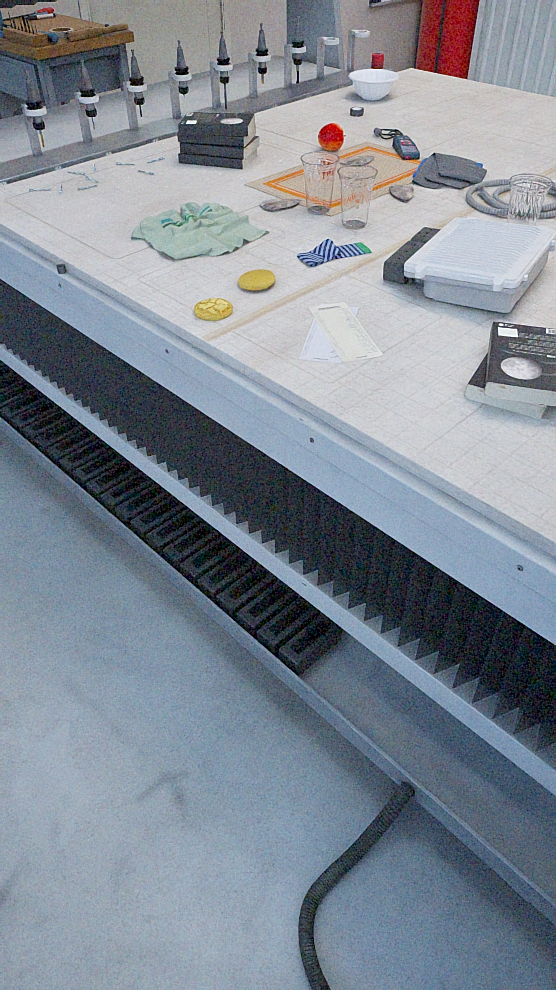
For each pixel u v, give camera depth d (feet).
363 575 4.406
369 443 3.629
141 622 5.964
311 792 4.887
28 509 6.988
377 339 4.284
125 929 4.288
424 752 4.628
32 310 6.039
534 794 4.419
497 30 12.729
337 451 3.728
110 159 6.747
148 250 5.249
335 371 4.034
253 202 5.914
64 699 5.438
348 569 4.526
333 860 4.561
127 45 12.648
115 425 6.054
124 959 4.174
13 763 5.066
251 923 4.303
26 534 6.737
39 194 6.101
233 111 7.994
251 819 4.757
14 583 6.294
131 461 6.010
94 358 5.562
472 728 4.177
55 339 6.017
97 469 6.460
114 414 5.823
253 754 5.094
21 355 6.810
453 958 4.158
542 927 4.271
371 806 4.812
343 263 5.051
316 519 4.477
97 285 4.959
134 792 4.901
